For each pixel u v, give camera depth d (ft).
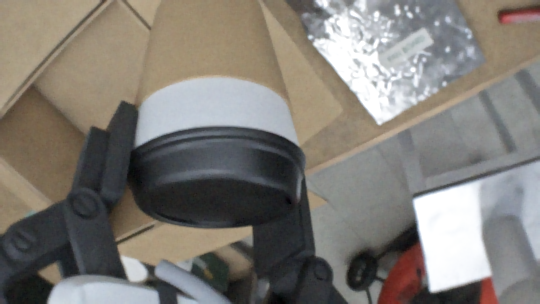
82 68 1.843
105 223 0.381
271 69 0.513
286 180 0.453
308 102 1.422
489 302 4.810
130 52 1.785
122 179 0.418
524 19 1.511
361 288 6.696
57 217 0.370
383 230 6.763
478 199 2.189
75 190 0.381
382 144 5.624
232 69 0.469
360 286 6.687
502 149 5.551
